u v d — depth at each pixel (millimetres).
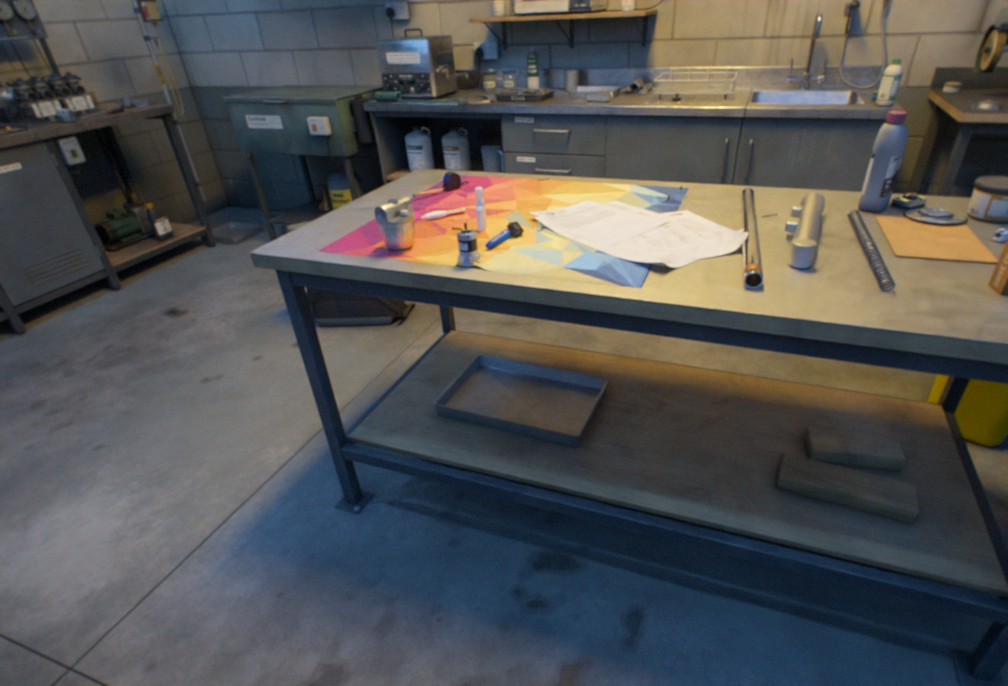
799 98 2831
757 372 2350
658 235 1332
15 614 1537
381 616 1484
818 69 2827
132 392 2427
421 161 3368
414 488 1872
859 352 997
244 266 3582
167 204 4212
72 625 1501
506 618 1464
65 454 2097
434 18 3369
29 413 2329
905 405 1717
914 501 1342
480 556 1631
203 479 1952
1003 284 1008
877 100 2388
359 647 1415
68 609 1543
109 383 2495
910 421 1654
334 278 1343
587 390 1849
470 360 2040
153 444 2124
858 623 1411
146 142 3996
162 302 3181
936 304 997
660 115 2640
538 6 2840
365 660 1386
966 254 1161
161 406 2330
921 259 1160
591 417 1713
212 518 1799
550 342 2627
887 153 1330
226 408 2298
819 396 1773
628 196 1602
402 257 1290
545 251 1282
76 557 1691
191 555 1679
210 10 3854
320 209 3917
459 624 1455
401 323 2848
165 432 2183
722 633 1404
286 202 4489
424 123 3683
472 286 1184
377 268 1247
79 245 3112
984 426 1883
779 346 1043
